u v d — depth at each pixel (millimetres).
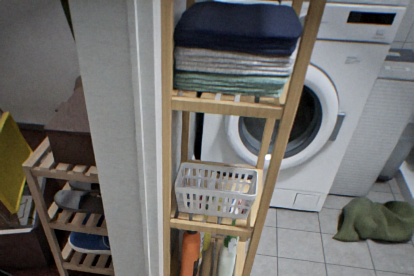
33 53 1895
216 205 947
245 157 1500
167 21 615
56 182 1757
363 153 1605
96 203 1222
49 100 2078
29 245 1341
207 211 972
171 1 594
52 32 1800
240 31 658
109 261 1481
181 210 987
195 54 687
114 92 670
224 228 949
